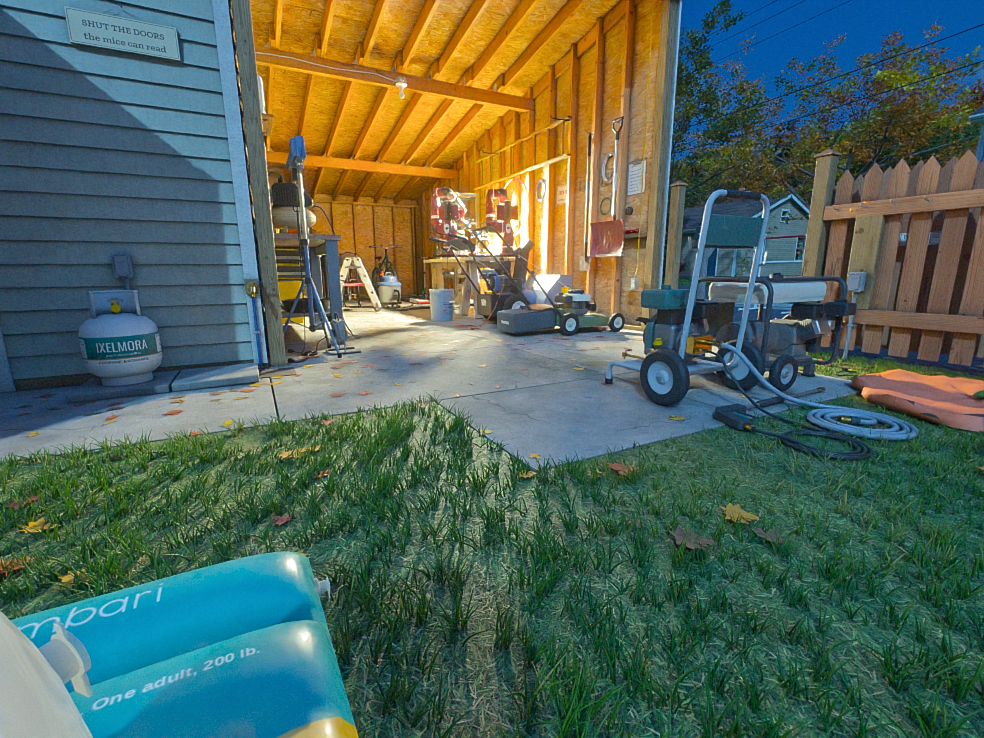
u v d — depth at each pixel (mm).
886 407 1912
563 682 663
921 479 1270
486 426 1630
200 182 2507
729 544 936
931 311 2591
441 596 839
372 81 4767
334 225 8959
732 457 1449
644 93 4163
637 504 1163
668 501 1177
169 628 594
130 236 2404
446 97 5203
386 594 845
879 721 603
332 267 3553
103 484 1253
